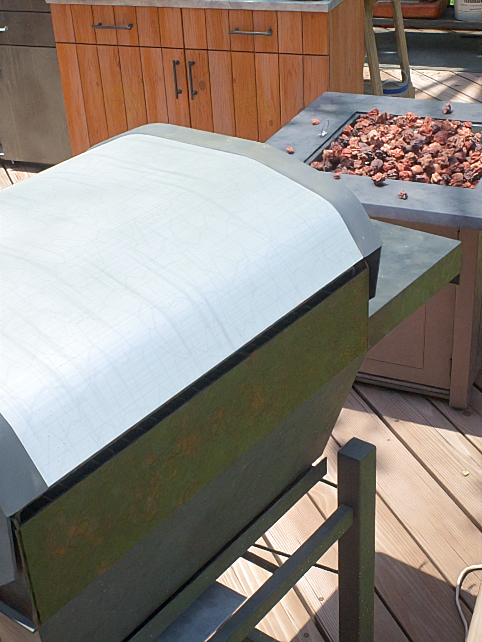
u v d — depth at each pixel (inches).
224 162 49.43
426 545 89.72
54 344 36.94
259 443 46.11
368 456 54.92
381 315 56.12
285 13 132.16
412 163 101.75
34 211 45.47
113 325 38.30
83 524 37.08
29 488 33.57
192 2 135.84
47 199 46.76
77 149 155.94
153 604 45.86
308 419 50.37
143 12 139.94
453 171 104.39
